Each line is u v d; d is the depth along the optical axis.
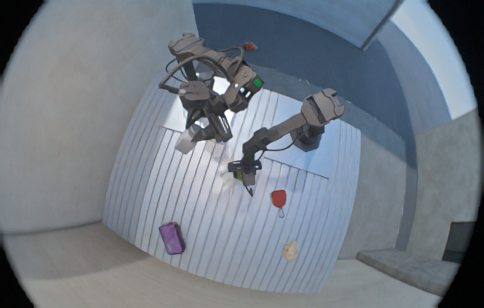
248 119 0.799
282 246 0.684
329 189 0.738
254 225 0.705
